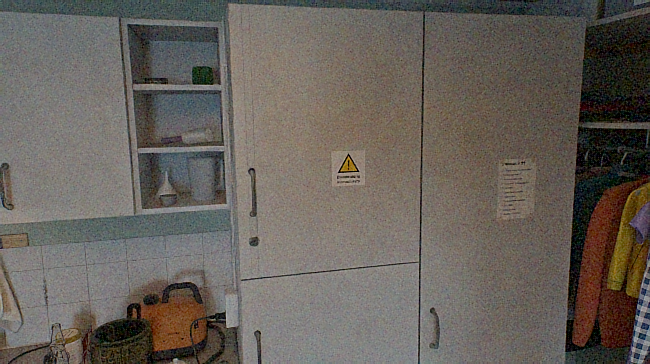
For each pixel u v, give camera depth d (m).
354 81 1.358
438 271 1.519
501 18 1.450
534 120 1.532
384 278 1.472
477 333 1.591
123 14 1.720
